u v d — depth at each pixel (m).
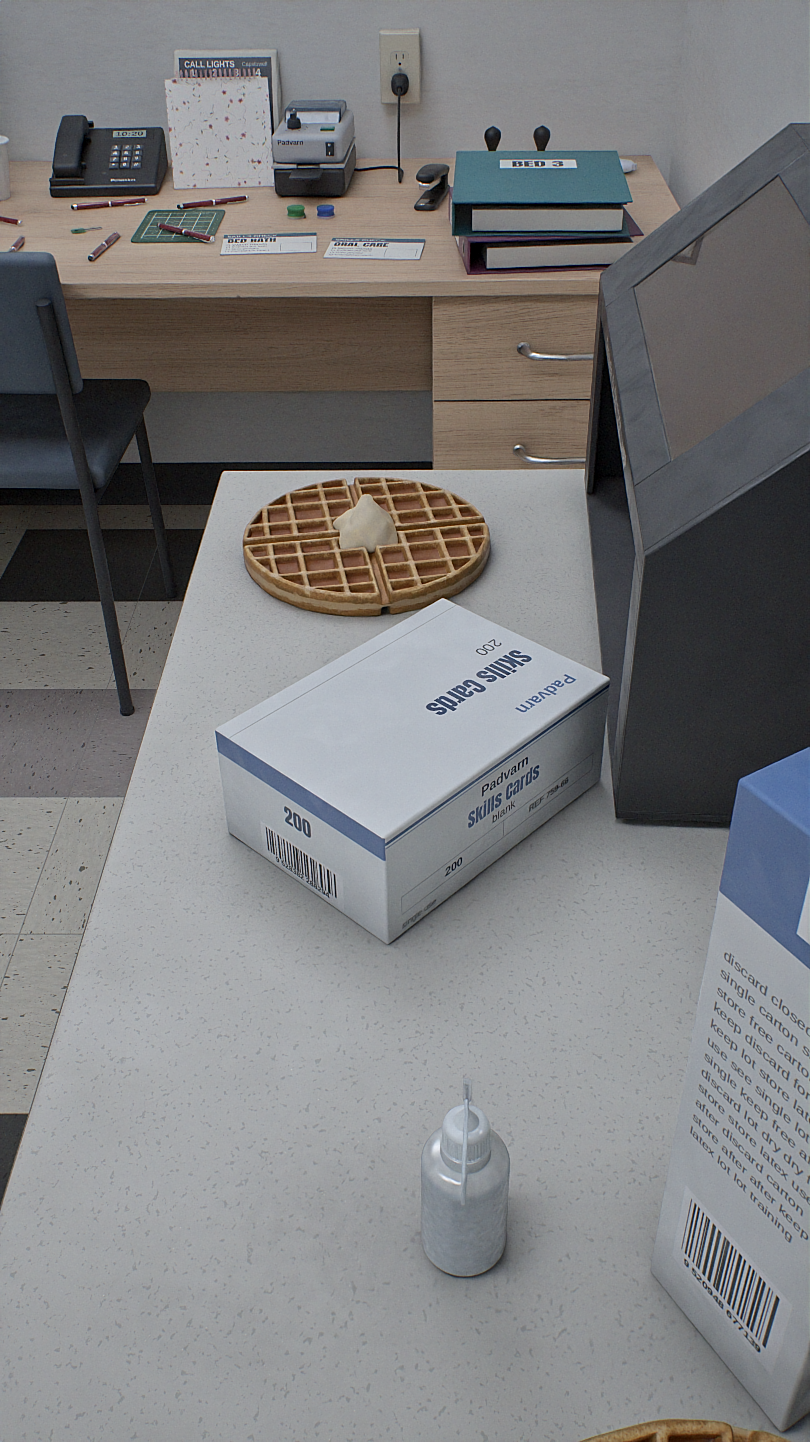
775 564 0.577
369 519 0.890
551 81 2.391
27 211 2.202
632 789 0.662
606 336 0.826
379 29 2.344
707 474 0.591
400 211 2.176
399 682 0.666
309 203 2.223
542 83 2.393
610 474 0.985
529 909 0.631
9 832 2.027
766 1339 0.420
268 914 0.630
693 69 2.258
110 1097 0.545
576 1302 0.470
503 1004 0.583
